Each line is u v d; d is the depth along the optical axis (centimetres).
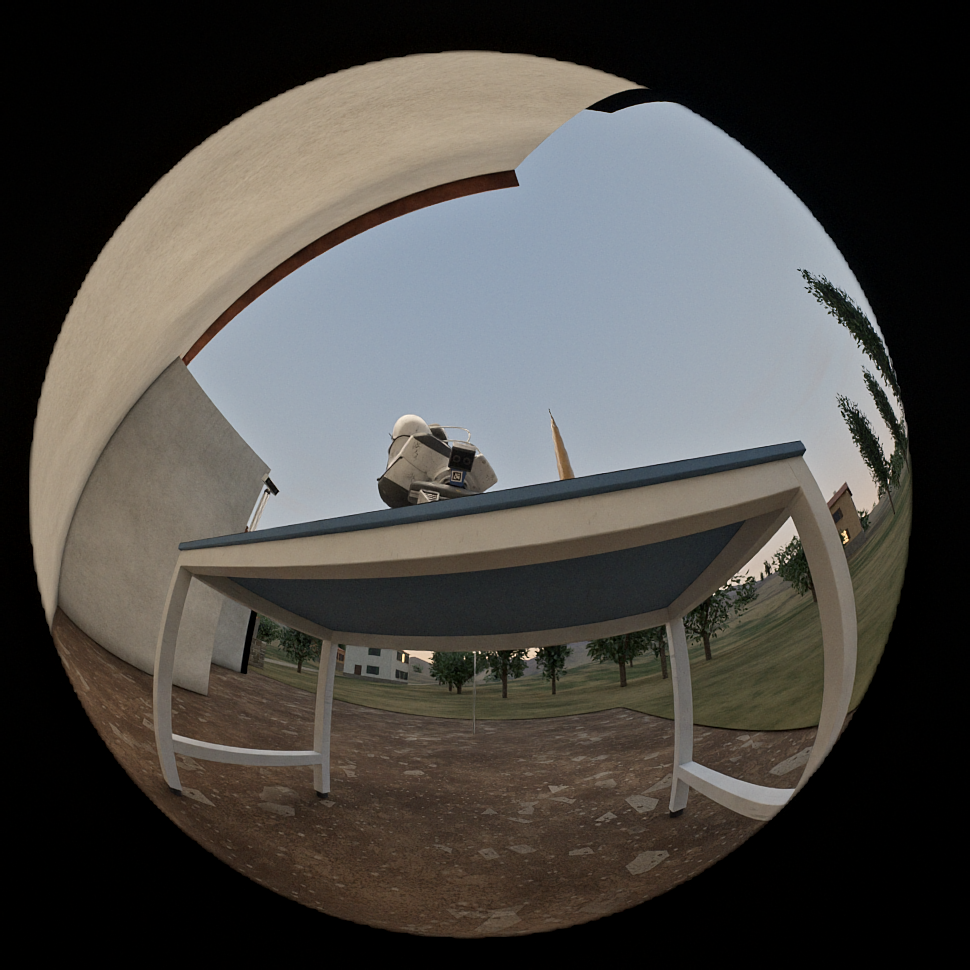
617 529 27.8
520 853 35.9
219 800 22.5
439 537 33.6
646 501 28.4
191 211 11.1
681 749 47.8
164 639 38.1
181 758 30.0
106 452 86.3
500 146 46.4
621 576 51.4
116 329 18.2
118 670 47.4
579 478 31.5
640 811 44.6
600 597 61.5
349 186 51.5
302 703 321.6
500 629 85.0
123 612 84.7
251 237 47.6
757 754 35.9
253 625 506.5
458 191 108.2
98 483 78.3
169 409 152.6
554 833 46.1
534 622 78.2
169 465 155.7
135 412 114.5
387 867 24.7
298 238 93.4
